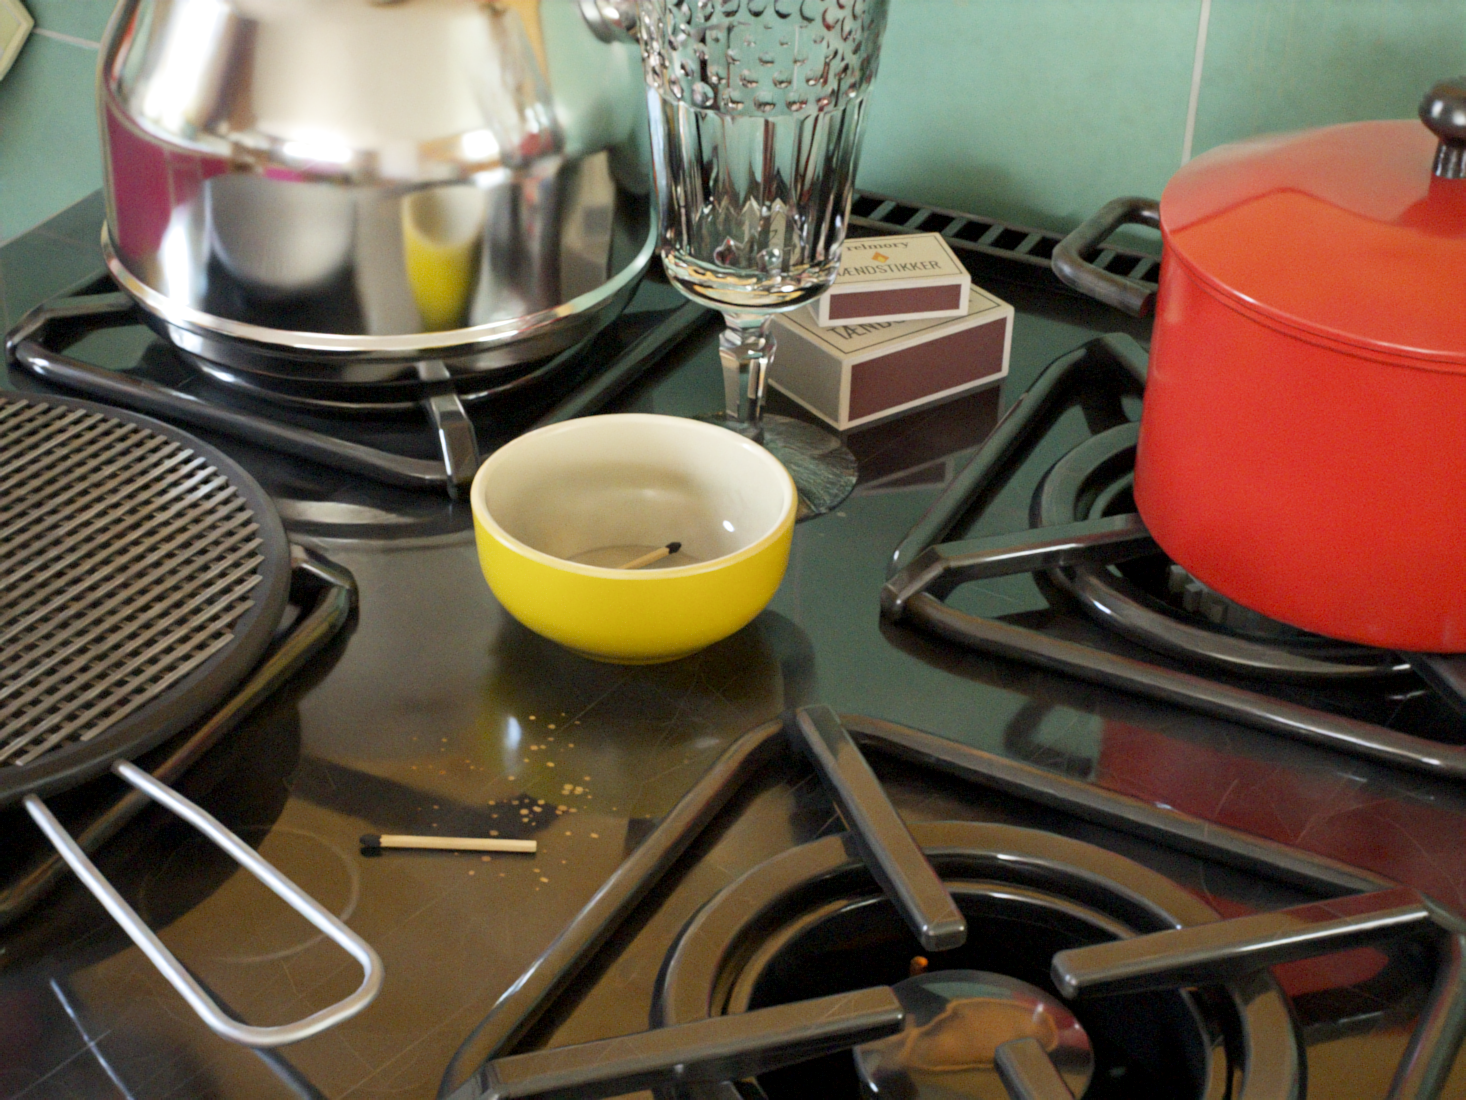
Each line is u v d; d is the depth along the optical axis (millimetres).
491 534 754
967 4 1016
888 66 1044
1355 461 727
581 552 815
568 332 894
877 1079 628
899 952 693
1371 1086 630
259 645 721
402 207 837
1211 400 753
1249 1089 614
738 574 749
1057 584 814
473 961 659
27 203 1315
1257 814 721
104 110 875
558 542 813
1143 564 1047
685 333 946
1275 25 959
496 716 749
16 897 661
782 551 766
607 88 869
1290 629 817
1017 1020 642
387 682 762
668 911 678
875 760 737
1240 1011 639
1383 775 738
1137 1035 677
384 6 826
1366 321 709
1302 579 751
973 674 775
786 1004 620
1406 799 729
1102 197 1024
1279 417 734
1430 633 747
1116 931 672
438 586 807
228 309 863
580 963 650
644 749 738
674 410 908
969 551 796
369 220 837
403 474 850
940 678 773
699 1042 607
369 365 866
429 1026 638
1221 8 967
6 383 910
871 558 829
